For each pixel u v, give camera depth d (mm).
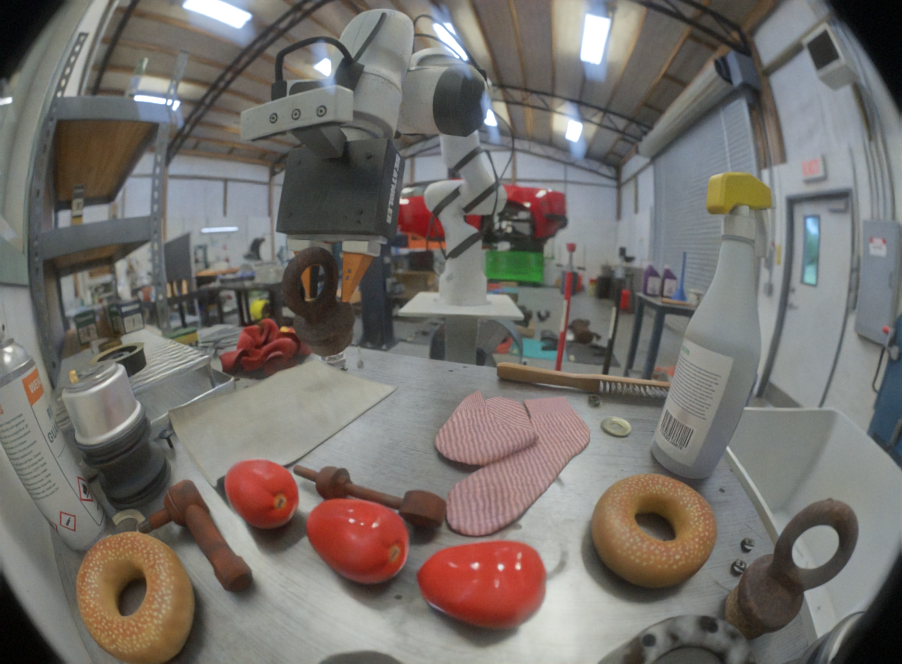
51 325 323
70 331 574
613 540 128
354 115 201
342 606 110
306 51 3216
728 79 1185
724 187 138
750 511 123
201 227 5427
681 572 89
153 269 512
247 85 3503
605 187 7606
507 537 168
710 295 179
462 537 170
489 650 88
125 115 264
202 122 3778
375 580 116
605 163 7260
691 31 1187
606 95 3895
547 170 8056
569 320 4577
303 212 224
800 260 1143
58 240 201
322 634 89
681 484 152
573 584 124
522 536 168
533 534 169
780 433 299
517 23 2668
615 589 112
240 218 6601
